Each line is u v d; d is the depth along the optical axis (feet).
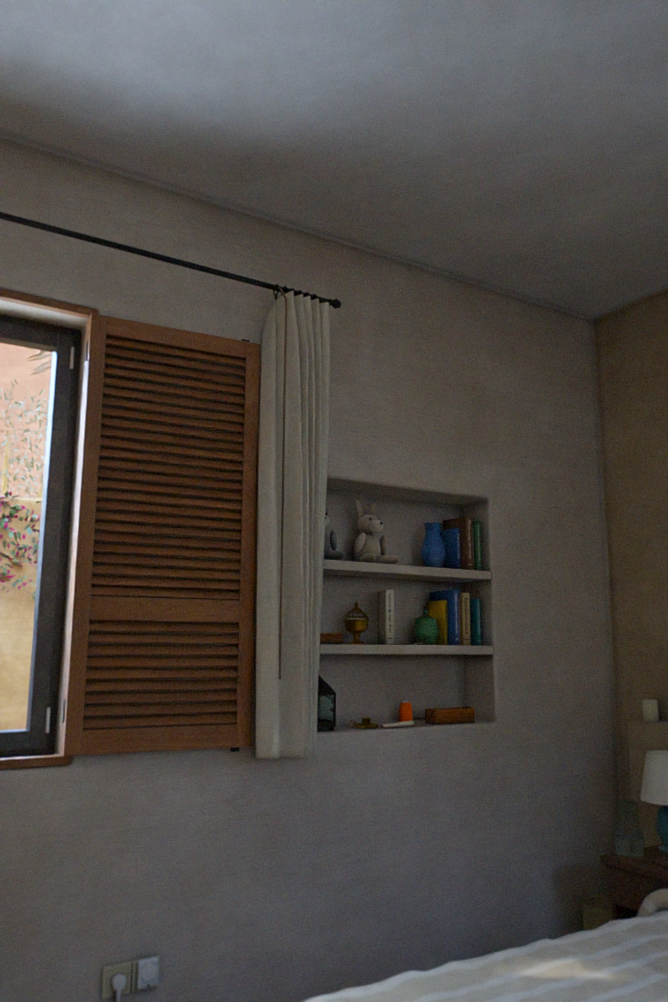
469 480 10.855
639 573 11.534
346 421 9.944
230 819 8.396
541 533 11.415
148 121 8.007
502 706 10.554
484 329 11.441
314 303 9.114
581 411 12.260
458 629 10.504
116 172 8.832
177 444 8.726
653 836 10.484
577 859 10.830
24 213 8.235
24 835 7.357
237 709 8.357
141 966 7.612
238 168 8.782
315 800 8.938
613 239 10.253
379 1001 5.321
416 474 10.394
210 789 8.333
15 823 7.333
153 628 8.119
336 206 9.525
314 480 8.825
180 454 8.727
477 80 7.405
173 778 8.150
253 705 8.725
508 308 11.765
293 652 8.363
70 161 8.581
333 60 7.164
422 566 11.044
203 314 9.133
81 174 8.623
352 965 8.868
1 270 8.026
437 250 10.561
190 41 6.949
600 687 11.563
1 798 7.304
